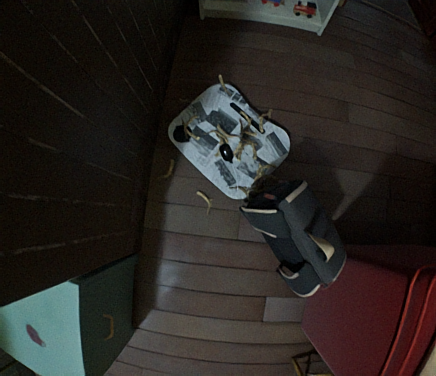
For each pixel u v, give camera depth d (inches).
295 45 40.83
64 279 15.40
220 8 39.02
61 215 15.24
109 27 17.08
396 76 39.86
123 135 25.35
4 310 16.74
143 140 32.21
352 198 36.05
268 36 41.21
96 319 20.73
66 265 15.83
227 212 36.19
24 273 10.80
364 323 16.75
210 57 40.53
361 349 15.61
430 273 10.95
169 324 33.57
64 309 17.01
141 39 24.72
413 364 8.86
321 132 37.90
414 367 8.73
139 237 34.18
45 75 11.21
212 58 40.49
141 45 25.19
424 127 37.92
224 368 32.06
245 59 40.34
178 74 40.05
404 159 36.90
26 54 8.95
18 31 7.59
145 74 28.70
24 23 7.76
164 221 36.16
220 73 39.89
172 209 36.42
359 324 17.48
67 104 14.36
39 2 8.10
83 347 16.77
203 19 42.21
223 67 40.09
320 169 36.95
